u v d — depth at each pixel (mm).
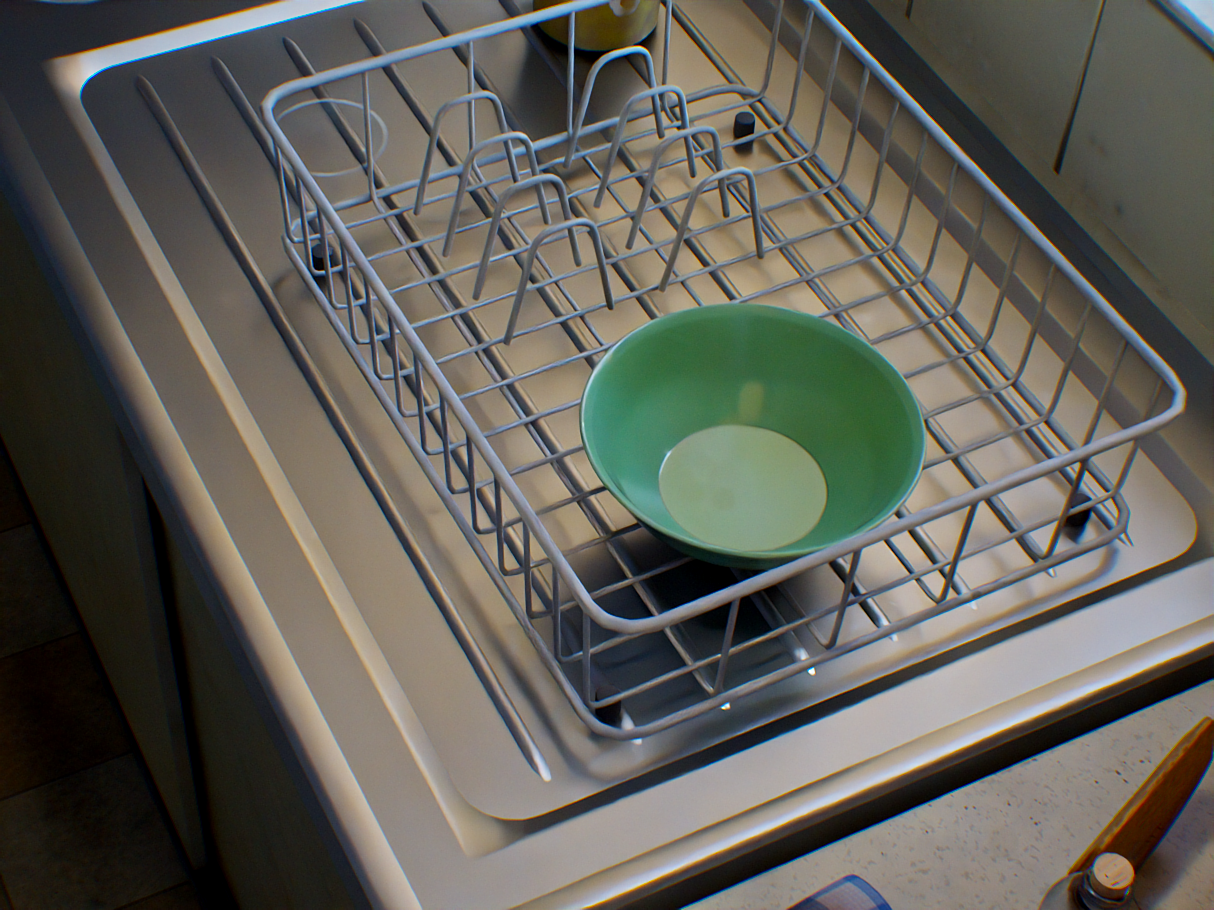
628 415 1044
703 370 1067
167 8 1303
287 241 1154
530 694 990
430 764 958
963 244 1202
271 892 1582
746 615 1026
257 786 1477
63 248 1159
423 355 982
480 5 1328
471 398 1111
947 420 1115
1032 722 983
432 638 1009
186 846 1802
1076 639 1017
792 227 1207
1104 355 1142
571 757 969
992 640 1017
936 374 1136
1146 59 1119
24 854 1940
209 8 1304
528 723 980
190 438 1076
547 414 1078
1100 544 1041
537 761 964
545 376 1123
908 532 1064
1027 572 1026
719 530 1024
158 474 1061
